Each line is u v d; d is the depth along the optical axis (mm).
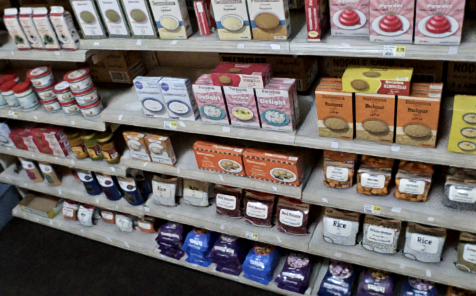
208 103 1584
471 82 1452
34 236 2847
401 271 1672
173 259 2308
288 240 1871
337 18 1279
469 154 1256
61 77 2434
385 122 1323
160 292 2309
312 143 1466
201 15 1468
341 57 1603
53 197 2905
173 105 1674
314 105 1622
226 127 1605
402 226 1820
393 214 1507
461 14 1084
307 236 1869
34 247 2761
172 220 2137
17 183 2676
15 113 2176
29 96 2113
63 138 2230
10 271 2622
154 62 2171
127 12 1547
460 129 1225
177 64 2127
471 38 1152
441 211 1452
